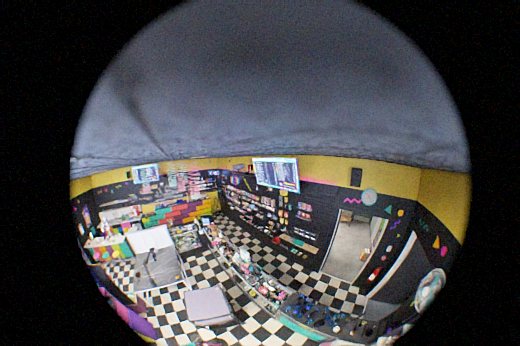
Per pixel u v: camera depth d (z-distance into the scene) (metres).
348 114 0.221
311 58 0.079
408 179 0.946
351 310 0.948
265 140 0.785
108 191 1.290
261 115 0.314
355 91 0.124
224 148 1.240
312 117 0.296
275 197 3.045
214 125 0.368
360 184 1.477
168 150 0.808
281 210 2.913
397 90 0.060
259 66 0.107
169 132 0.334
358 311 0.835
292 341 0.590
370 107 0.151
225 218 5.400
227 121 0.351
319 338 0.453
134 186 2.481
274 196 3.065
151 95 0.087
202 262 2.511
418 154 0.292
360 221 4.689
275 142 0.903
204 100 0.183
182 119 0.247
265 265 2.762
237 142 0.815
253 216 3.877
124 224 1.715
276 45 0.064
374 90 0.097
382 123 0.201
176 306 0.856
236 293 1.759
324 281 2.023
